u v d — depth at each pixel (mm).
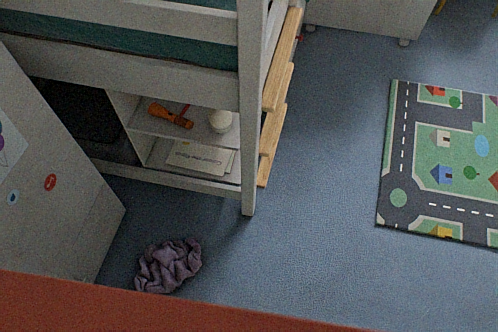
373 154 1736
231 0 808
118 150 1506
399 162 1705
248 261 1501
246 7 676
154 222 1575
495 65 1996
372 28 2000
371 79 1946
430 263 1500
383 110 1854
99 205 1349
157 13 748
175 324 152
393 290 1451
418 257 1511
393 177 1669
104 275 1472
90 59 919
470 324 1394
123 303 167
